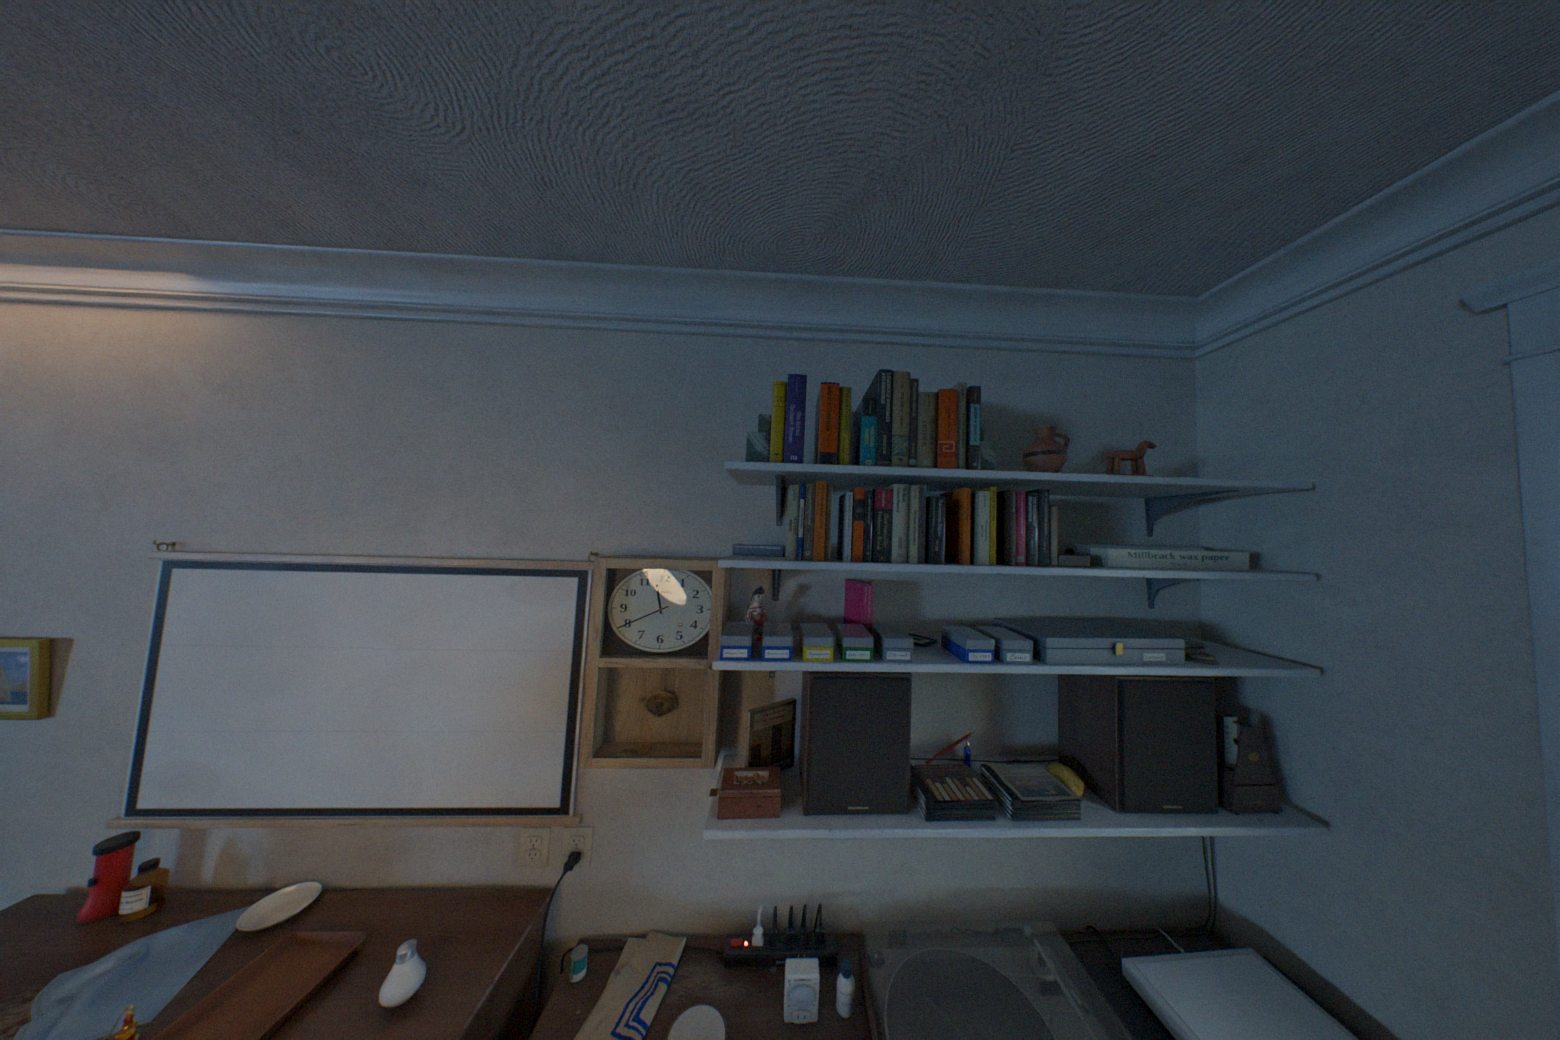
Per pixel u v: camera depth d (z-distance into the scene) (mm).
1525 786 596
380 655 949
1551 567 574
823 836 737
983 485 910
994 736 1019
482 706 952
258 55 530
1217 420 1049
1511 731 610
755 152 646
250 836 925
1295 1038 688
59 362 974
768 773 820
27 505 950
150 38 515
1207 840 1026
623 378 1036
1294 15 462
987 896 992
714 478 1030
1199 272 901
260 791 918
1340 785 791
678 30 492
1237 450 999
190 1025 651
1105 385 1097
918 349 1079
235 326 999
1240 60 506
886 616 1027
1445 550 678
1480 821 633
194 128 632
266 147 661
